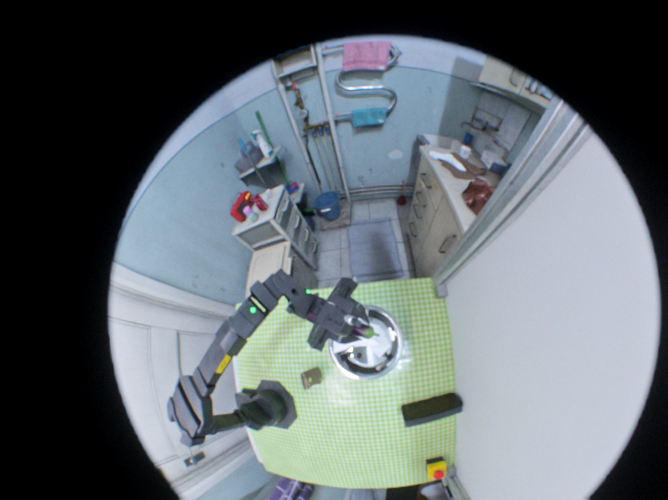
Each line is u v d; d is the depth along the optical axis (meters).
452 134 0.701
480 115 0.411
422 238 0.934
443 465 0.371
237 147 0.369
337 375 0.483
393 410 0.463
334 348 0.415
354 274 1.322
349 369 0.425
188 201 0.232
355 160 0.989
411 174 1.196
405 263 1.353
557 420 0.098
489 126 0.389
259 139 0.370
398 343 0.427
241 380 0.464
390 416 0.459
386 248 1.369
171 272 0.245
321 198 1.235
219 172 0.348
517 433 0.172
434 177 0.557
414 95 0.384
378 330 0.444
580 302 0.090
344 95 0.359
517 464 0.138
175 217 0.190
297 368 0.483
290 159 0.801
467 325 0.393
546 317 0.148
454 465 0.408
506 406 0.222
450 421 0.453
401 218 1.445
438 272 0.465
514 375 0.213
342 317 0.195
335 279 1.322
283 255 0.771
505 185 0.135
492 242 0.247
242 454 0.416
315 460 0.415
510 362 0.227
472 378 0.368
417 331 0.510
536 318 0.168
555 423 0.100
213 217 0.443
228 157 0.350
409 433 0.447
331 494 0.508
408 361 0.493
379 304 0.525
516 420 0.185
